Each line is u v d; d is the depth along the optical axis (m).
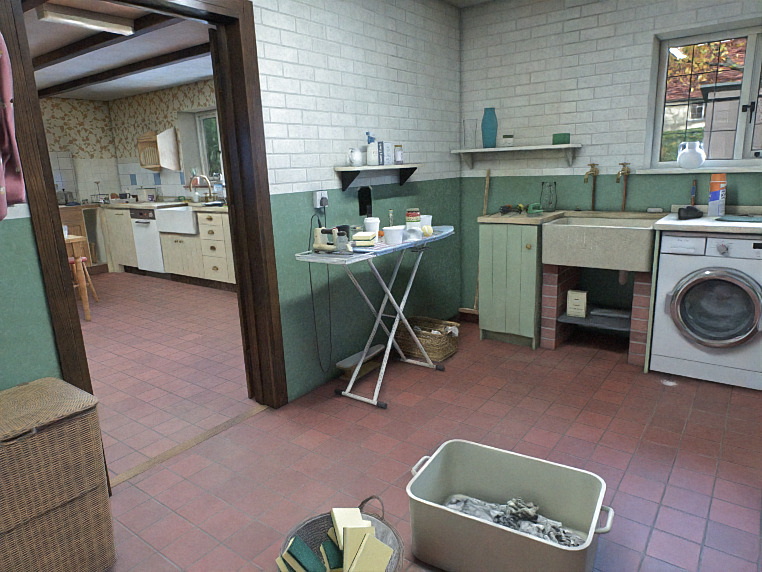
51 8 3.035
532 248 3.339
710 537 1.746
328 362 3.112
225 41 2.405
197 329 4.256
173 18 3.180
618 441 2.351
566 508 1.794
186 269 5.825
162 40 3.993
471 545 1.567
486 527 1.523
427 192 3.799
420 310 3.903
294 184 2.732
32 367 1.826
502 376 3.101
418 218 2.959
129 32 3.425
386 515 1.918
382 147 3.160
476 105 3.971
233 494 2.078
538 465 1.815
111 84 5.864
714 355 2.855
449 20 3.782
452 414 2.662
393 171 3.430
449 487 1.990
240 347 3.786
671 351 2.983
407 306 3.751
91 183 7.124
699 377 2.926
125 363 3.558
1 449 1.407
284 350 2.807
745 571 1.599
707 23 3.018
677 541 1.734
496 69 3.820
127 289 5.825
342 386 3.050
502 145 3.915
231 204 2.663
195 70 5.241
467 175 4.141
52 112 6.648
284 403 2.836
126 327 4.389
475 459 1.943
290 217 2.735
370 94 3.153
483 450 1.917
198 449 2.424
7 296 1.741
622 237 3.000
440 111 3.820
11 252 1.737
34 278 1.800
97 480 1.636
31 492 1.484
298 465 2.262
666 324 2.969
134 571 1.697
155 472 2.252
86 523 1.627
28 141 1.732
